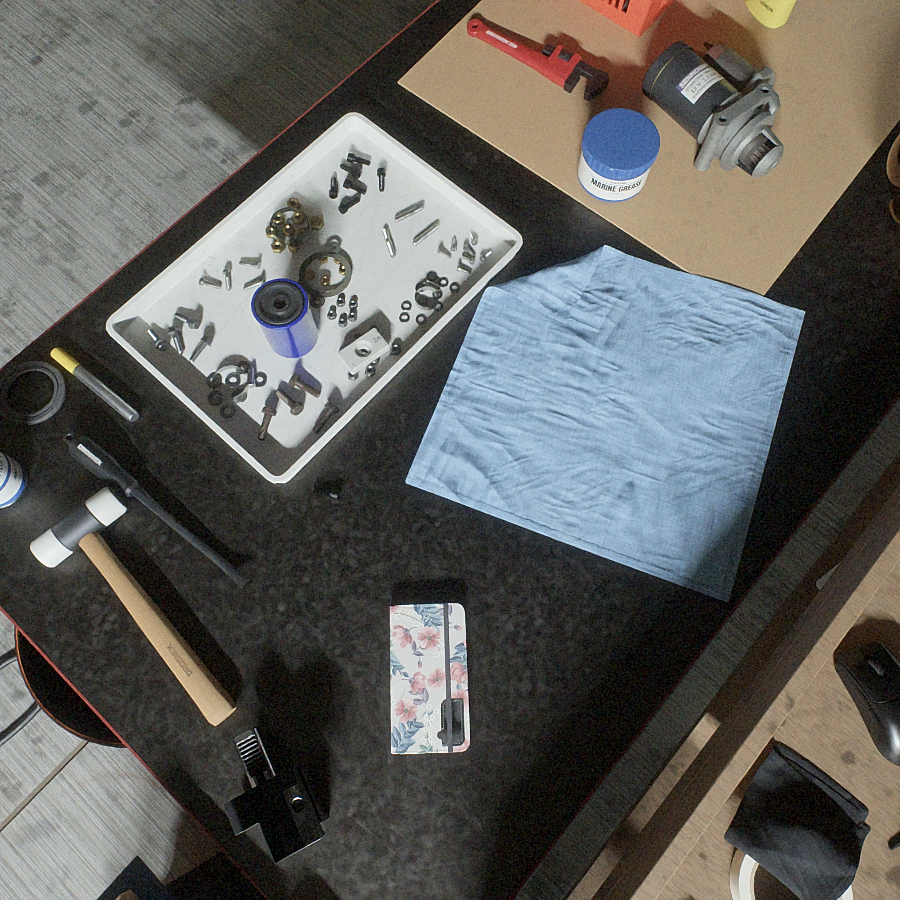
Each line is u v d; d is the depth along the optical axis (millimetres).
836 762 762
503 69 1158
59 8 2247
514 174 1103
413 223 1072
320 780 849
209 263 1052
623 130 1031
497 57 1166
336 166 1103
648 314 1030
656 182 1094
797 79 1151
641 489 953
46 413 980
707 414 985
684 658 890
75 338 1021
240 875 1037
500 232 1056
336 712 871
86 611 907
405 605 891
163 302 1033
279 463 961
